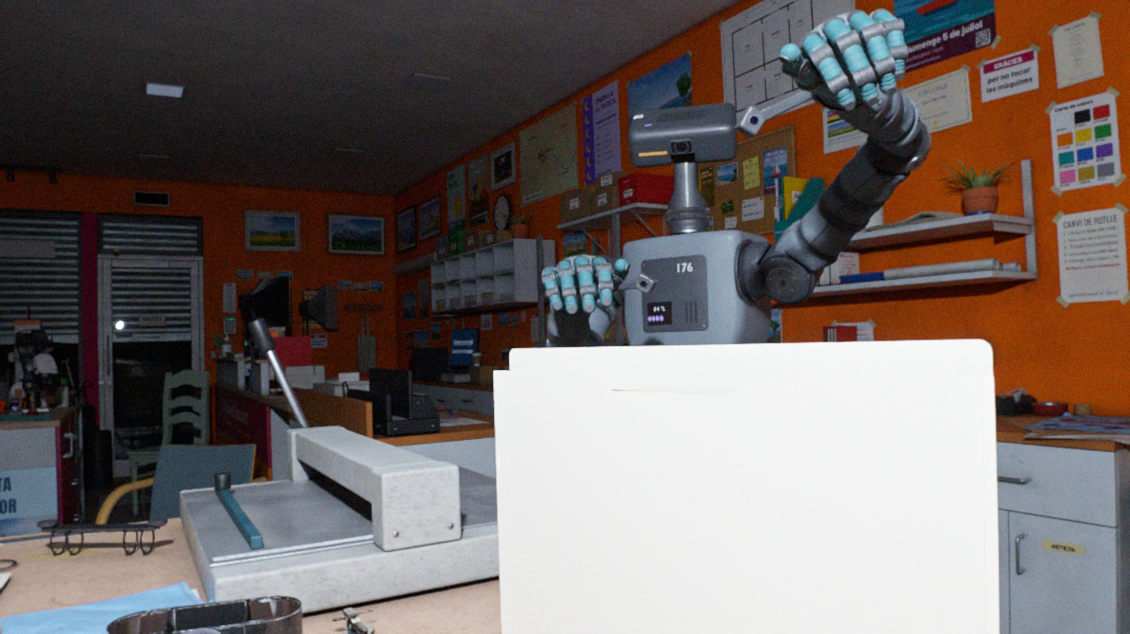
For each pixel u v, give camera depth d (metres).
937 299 2.880
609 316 1.366
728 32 3.855
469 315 6.743
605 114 4.842
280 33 3.989
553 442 0.448
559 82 4.943
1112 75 2.321
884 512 0.297
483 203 6.460
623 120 4.674
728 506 0.354
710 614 0.361
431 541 0.730
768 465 0.338
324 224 8.095
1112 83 2.322
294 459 1.085
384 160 6.883
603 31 4.130
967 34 2.745
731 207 3.848
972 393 0.272
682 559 0.374
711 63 3.973
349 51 4.285
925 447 0.285
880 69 0.572
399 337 8.427
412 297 8.036
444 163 7.081
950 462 0.278
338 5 3.688
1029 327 2.574
